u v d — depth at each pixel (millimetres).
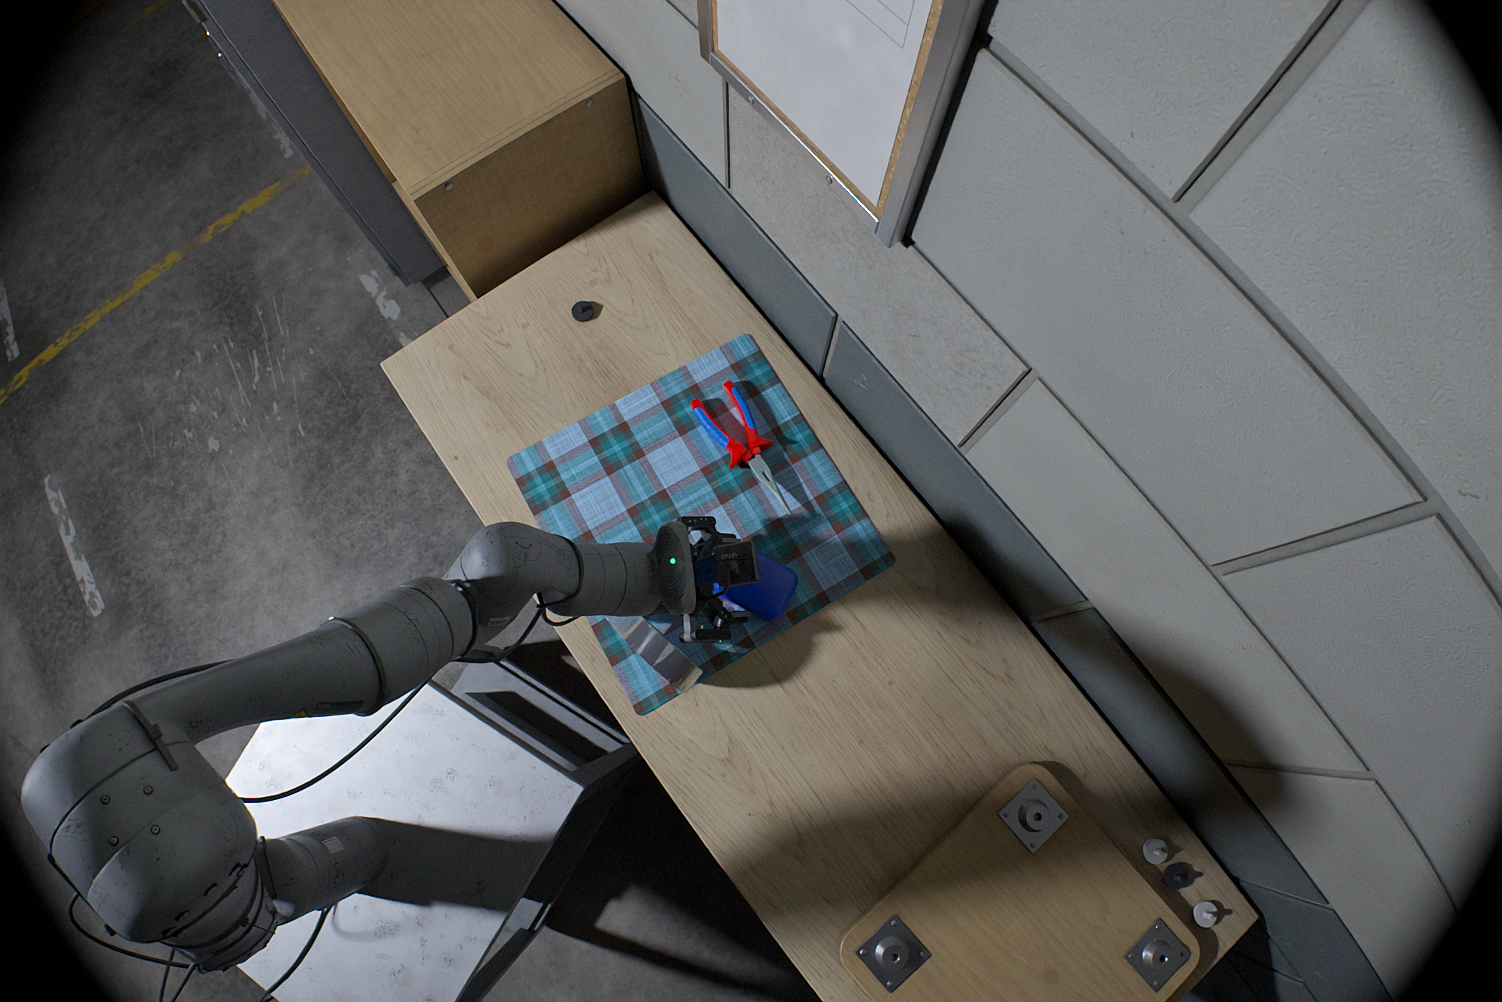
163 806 299
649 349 960
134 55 2226
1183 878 768
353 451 1813
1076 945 748
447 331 964
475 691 1512
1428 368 288
